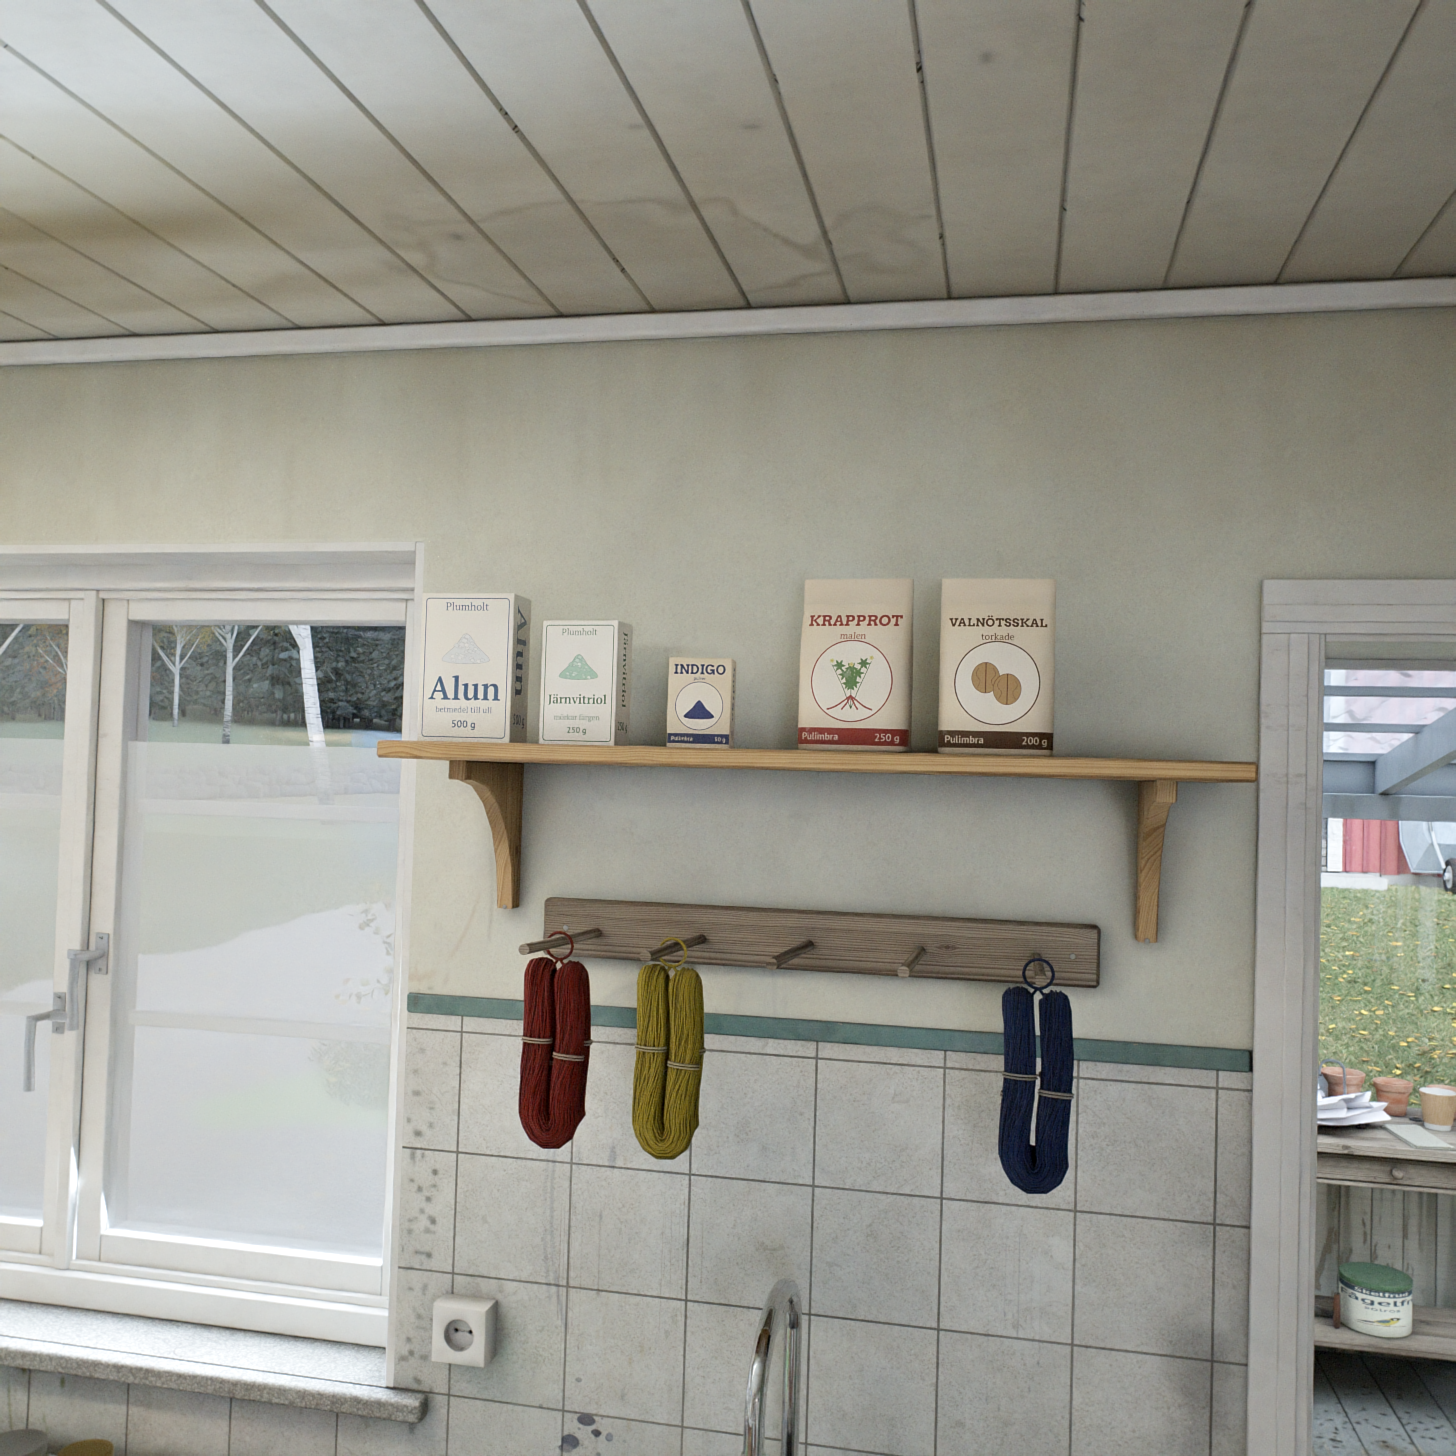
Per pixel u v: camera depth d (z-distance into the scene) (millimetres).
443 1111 1667
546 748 1424
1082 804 1518
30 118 1185
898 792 1562
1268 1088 1455
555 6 987
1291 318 1490
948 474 1563
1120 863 1507
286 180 1296
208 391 1773
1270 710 1469
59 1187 1903
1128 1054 1493
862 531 1582
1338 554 1470
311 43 1048
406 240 1435
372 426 1721
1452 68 1035
